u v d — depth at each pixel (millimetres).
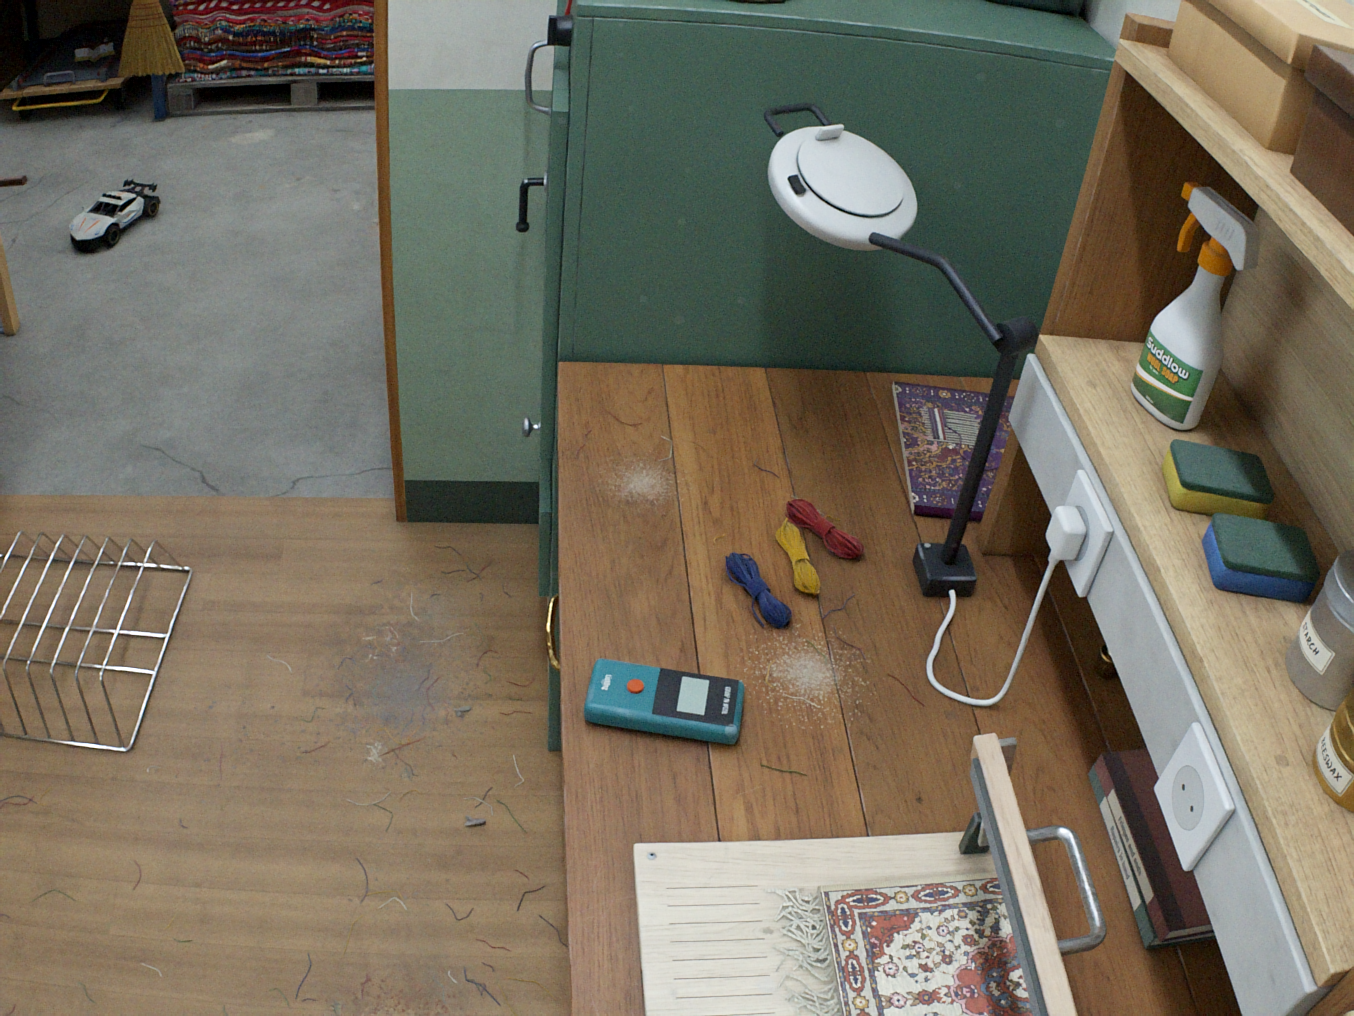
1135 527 999
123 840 1938
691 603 1315
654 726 1158
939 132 1454
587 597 1304
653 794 1121
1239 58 847
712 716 1158
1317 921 701
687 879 1034
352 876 1959
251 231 3534
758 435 1545
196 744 2118
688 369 1639
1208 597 932
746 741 1179
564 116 1434
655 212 1504
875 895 1024
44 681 2172
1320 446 1027
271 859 1960
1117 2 1461
